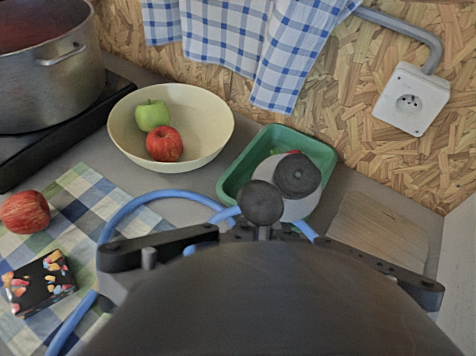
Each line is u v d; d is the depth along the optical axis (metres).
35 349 0.307
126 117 0.538
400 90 0.383
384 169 0.535
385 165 0.528
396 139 0.482
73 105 0.476
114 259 0.094
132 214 0.449
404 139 0.473
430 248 0.466
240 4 0.432
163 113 0.518
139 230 0.433
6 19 0.511
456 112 0.395
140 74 0.717
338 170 0.566
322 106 0.526
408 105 0.402
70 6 0.527
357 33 0.409
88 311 0.348
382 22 0.364
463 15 0.312
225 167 0.539
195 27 0.484
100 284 0.095
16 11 0.514
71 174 0.487
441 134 0.429
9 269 0.366
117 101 0.562
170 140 0.481
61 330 0.316
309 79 0.506
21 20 0.533
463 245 0.402
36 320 0.330
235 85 0.611
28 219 0.365
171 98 0.588
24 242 0.395
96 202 0.456
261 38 0.462
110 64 0.737
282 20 0.376
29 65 0.377
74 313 0.330
